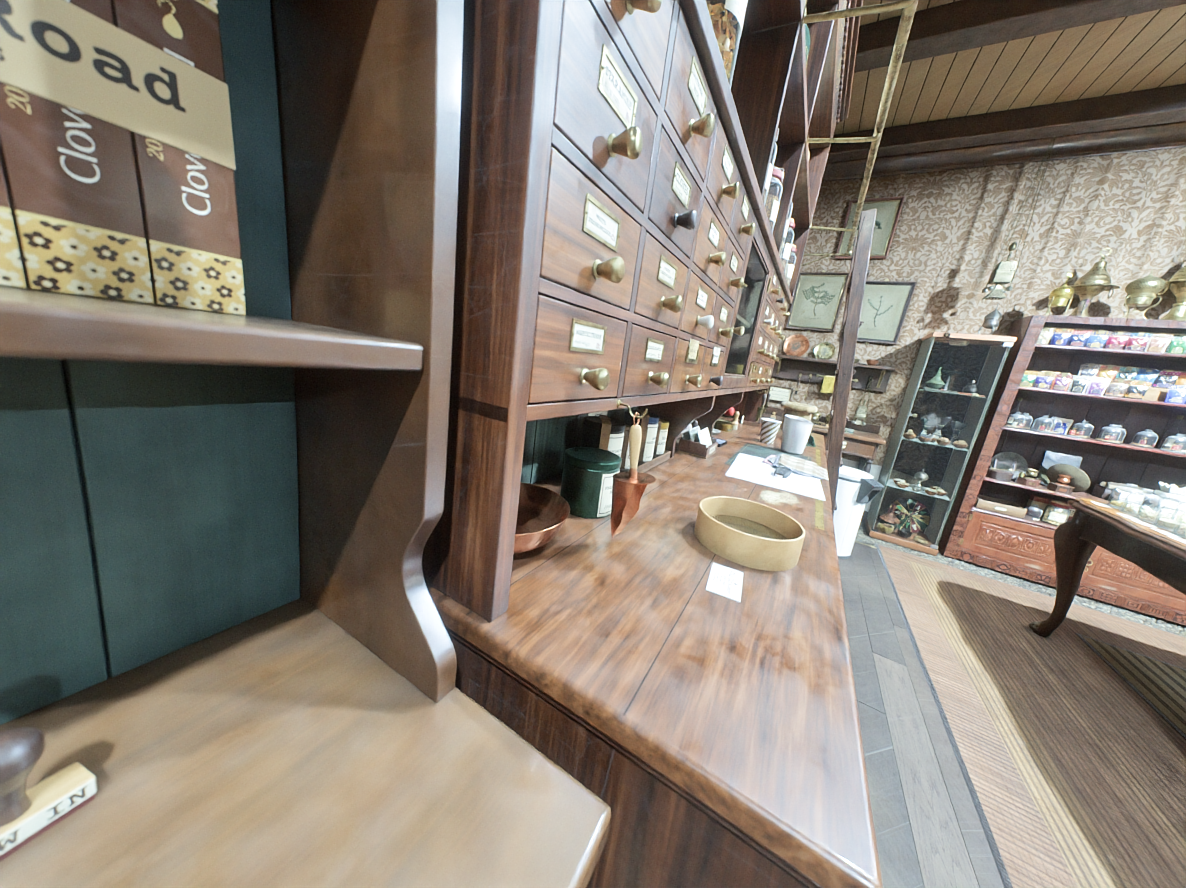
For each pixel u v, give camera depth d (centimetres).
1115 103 232.4
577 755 34.6
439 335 29.1
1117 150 263.0
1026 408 295.2
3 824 22.7
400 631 35.2
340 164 31.0
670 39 43.7
